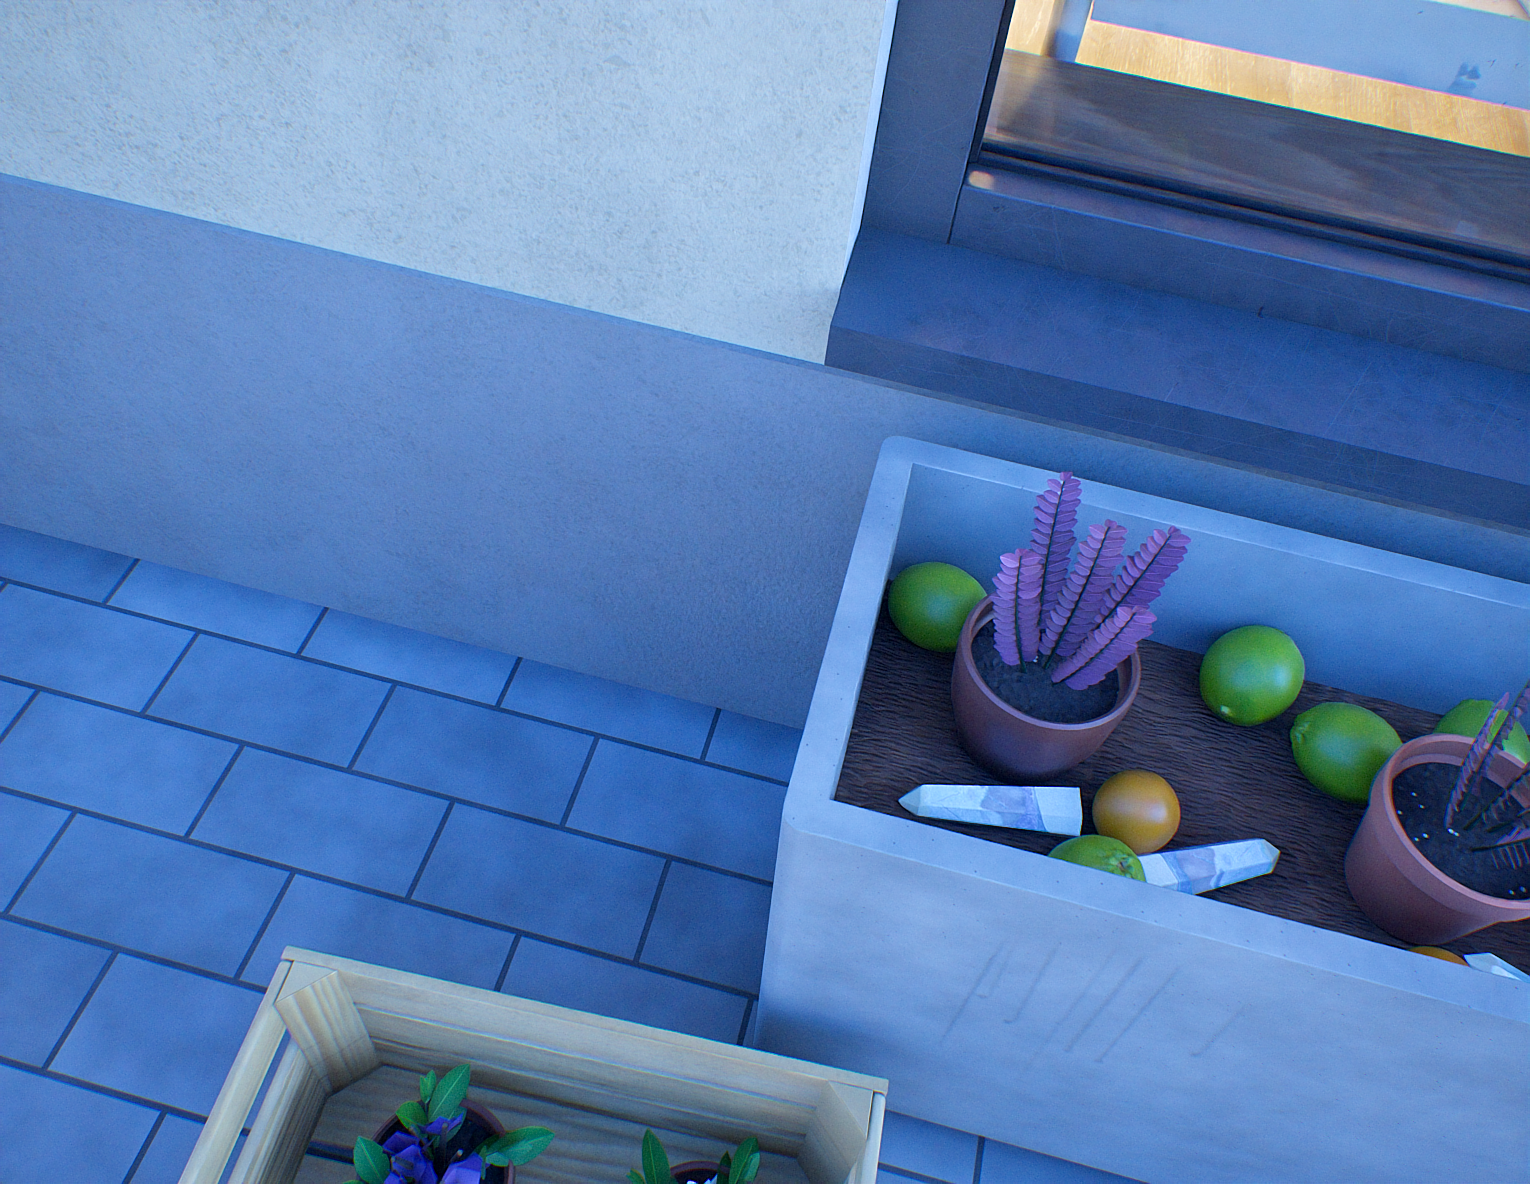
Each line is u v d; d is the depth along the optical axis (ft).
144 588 4.030
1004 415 2.786
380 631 4.009
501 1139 2.773
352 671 3.905
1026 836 2.545
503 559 3.630
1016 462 2.881
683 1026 3.308
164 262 3.055
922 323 2.618
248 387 3.329
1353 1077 2.314
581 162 2.586
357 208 2.819
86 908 3.359
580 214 2.685
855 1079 2.618
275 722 3.767
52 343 3.386
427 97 2.558
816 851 2.138
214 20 2.542
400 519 3.604
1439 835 2.351
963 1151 3.175
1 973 3.232
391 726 3.795
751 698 3.861
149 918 3.358
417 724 3.808
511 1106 3.115
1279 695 2.649
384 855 3.532
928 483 2.701
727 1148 3.100
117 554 4.105
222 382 3.339
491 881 3.513
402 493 3.512
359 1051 3.002
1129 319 2.663
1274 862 2.519
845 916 2.311
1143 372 2.583
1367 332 2.670
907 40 2.435
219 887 3.430
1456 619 2.630
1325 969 2.025
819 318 2.740
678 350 2.871
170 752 3.672
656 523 3.347
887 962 2.426
